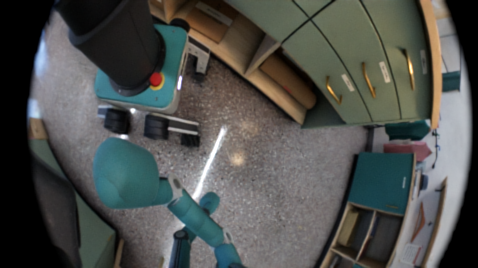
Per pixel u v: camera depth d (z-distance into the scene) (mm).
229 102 805
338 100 438
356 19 211
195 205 70
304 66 449
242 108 837
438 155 446
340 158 1267
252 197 836
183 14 597
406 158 734
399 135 1101
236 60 718
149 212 573
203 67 611
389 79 257
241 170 816
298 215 994
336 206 1243
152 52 252
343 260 1132
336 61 352
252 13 360
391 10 125
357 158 1373
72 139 337
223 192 763
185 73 704
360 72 322
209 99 757
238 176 806
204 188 720
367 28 207
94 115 446
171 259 62
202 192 714
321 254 1152
